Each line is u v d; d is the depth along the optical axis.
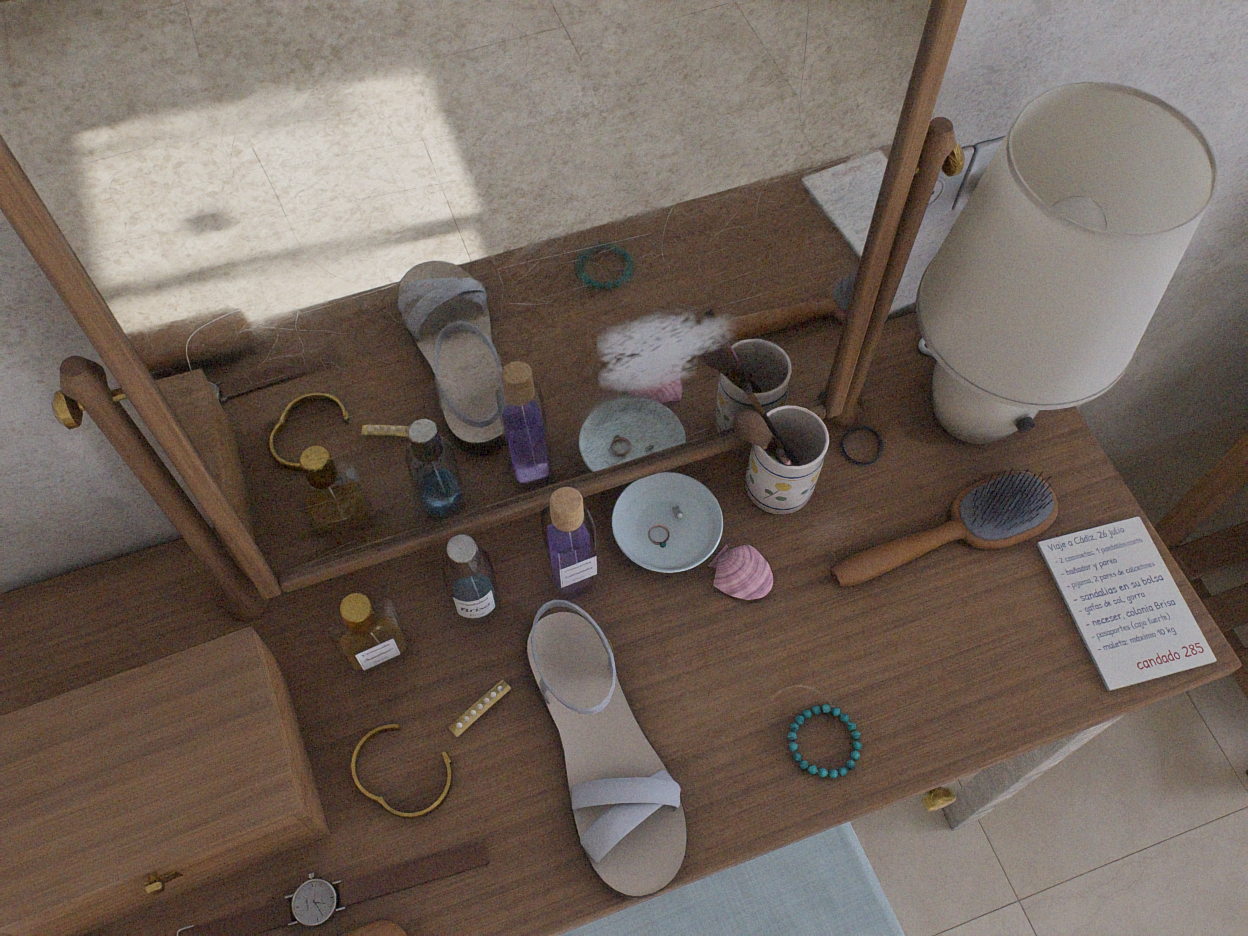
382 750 0.993
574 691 1.007
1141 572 1.077
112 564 1.071
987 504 1.091
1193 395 1.810
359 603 0.935
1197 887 1.677
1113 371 0.963
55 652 1.030
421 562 1.076
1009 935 1.642
